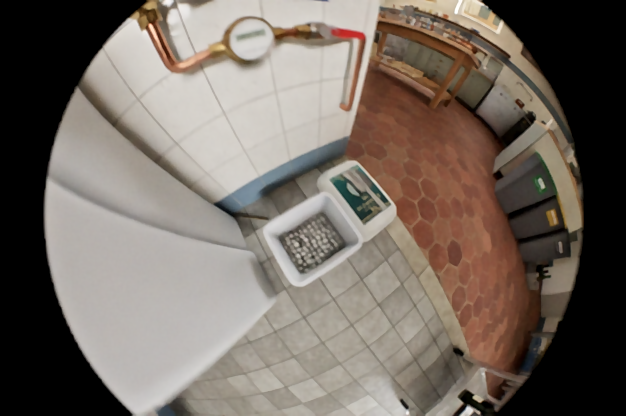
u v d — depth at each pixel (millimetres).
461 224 616
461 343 351
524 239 456
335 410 280
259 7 77
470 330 371
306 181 701
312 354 422
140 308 64
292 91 304
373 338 441
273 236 491
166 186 217
